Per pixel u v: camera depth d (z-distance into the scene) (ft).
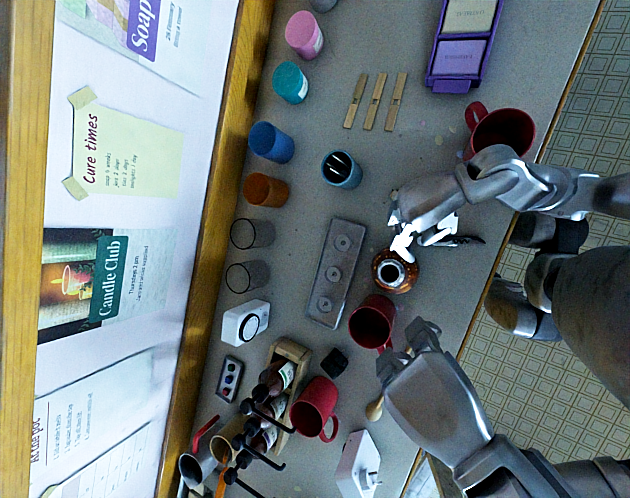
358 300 1.899
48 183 1.170
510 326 2.172
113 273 1.533
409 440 1.846
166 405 2.310
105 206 1.401
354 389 1.970
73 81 1.141
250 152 2.135
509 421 4.207
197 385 2.526
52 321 1.333
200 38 1.567
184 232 1.914
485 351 4.251
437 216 1.133
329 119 1.865
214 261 2.206
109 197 1.405
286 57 1.948
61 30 1.064
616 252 1.155
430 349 0.847
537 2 1.389
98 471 1.863
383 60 1.698
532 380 4.043
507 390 4.181
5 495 0.743
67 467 1.661
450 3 1.458
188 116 1.666
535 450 0.775
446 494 3.252
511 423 4.199
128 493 2.222
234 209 2.230
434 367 0.800
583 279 1.290
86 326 1.488
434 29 1.576
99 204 1.373
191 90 1.616
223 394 2.403
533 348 4.003
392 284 1.499
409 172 1.697
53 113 1.116
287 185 2.035
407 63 1.647
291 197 2.031
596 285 1.167
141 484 2.333
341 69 1.804
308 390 1.887
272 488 2.348
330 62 1.828
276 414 1.884
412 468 1.859
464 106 1.552
